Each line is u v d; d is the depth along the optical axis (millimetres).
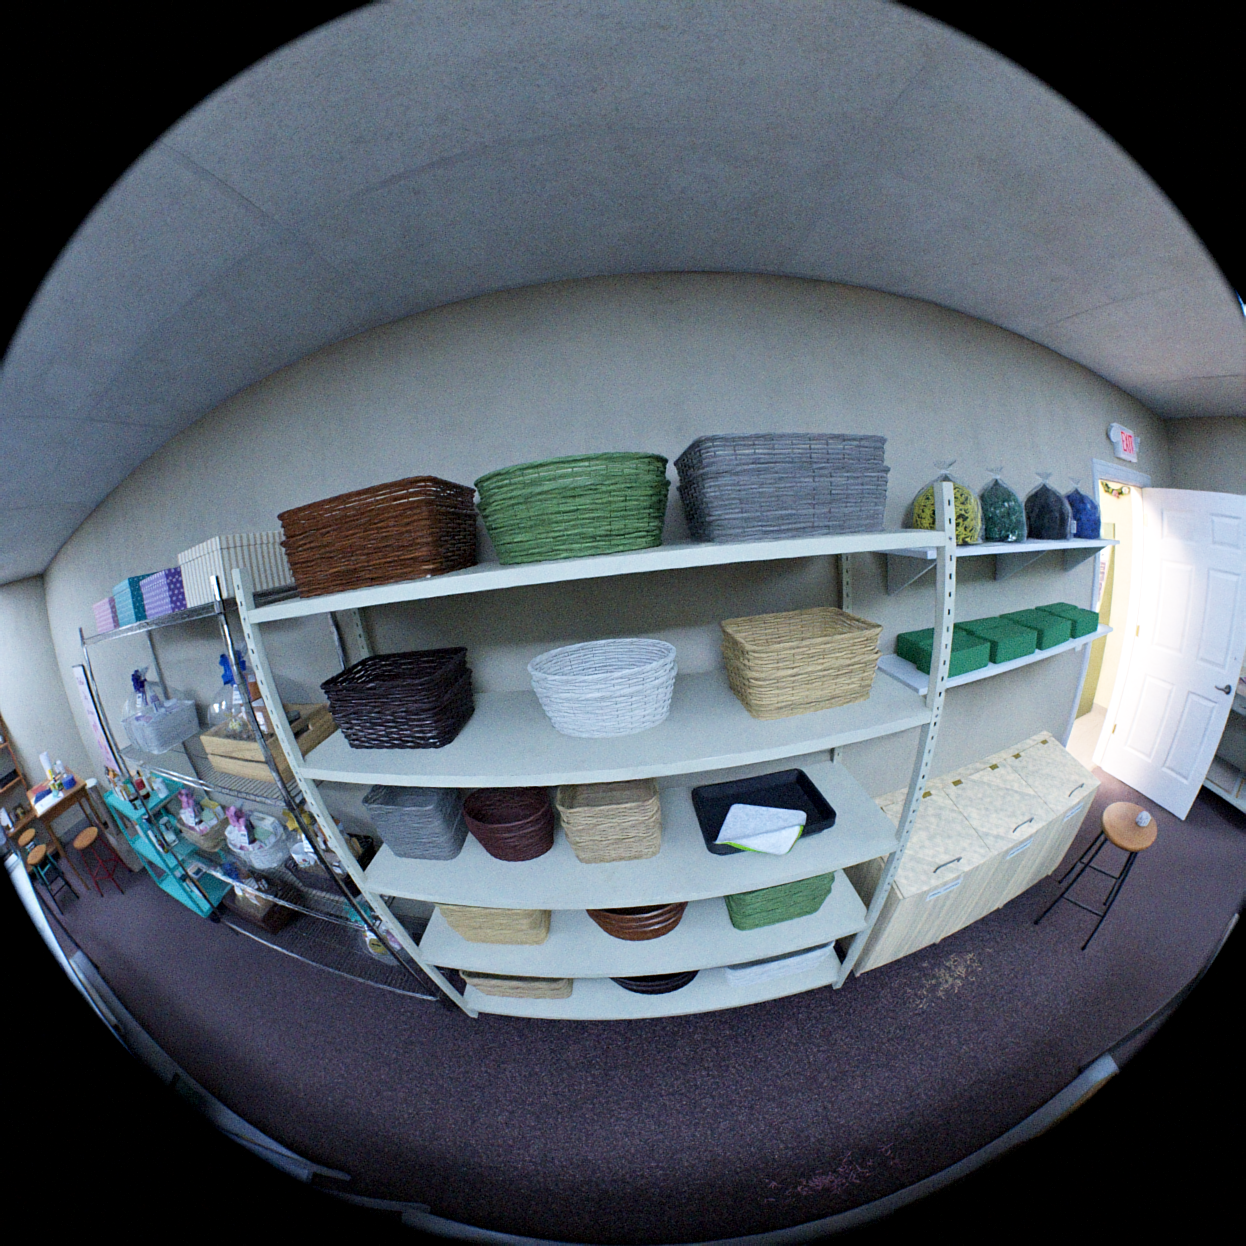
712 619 1138
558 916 1123
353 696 782
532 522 708
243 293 474
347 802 1252
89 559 952
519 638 1132
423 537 703
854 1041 718
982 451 1045
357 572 709
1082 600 1181
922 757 748
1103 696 1965
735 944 943
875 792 1301
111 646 1076
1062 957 560
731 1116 519
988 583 1144
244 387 900
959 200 383
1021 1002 499
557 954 957
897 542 643
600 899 806
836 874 1141
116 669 1107
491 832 905
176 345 469
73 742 1096
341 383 947
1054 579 1153
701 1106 584
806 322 960
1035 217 294
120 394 436
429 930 1010
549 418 1010
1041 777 1078
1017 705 1266
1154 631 1113
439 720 819
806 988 973
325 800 1252
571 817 888
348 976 1038
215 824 1013
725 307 950
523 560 753
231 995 582
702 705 944
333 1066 505
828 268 853
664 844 987
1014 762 1214
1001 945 834
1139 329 409
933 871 919
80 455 469
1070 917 721
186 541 1009
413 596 638
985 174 254
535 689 850
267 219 299
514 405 998
